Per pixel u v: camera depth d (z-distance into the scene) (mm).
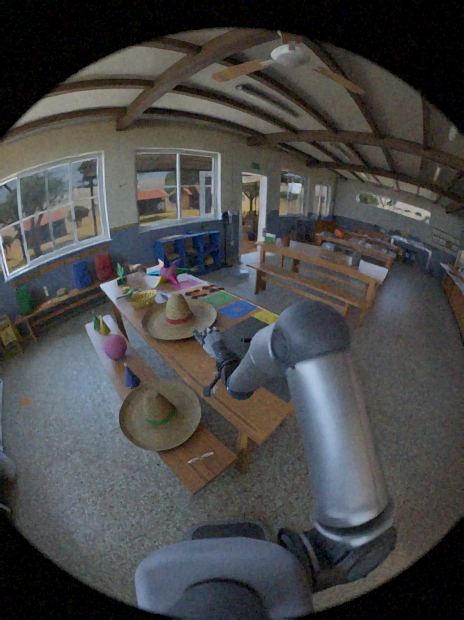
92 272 2725
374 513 111
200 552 117
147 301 1397
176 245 3536
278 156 4334
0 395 1212
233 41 402
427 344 2212
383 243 5175
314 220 6398
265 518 882
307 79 966
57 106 687
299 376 192
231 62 755
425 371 1790
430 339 2307
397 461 1045
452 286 3554
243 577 86
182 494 1006
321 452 161
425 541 371
